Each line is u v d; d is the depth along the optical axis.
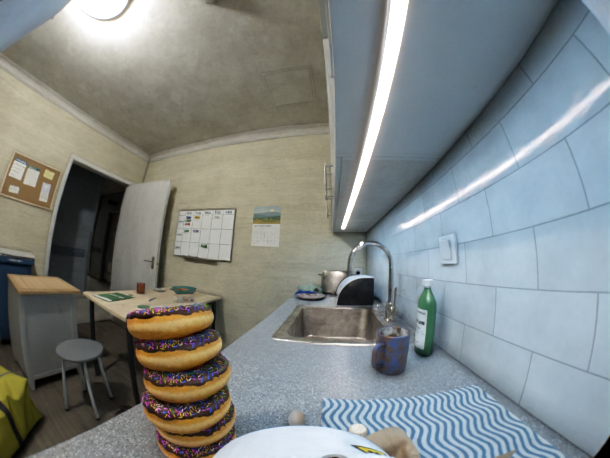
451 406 0.156
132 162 2.329
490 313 0.225
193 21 0.822
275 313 0.841
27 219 0.889
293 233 1.830
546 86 0.084
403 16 0.127
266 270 1.798
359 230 1.611
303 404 0.234
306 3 0.757
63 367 0.452
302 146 2.046
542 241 0.134
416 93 0.253
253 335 0.550
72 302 0.817
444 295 0.406
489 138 0.236
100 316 1.804
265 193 2.000
